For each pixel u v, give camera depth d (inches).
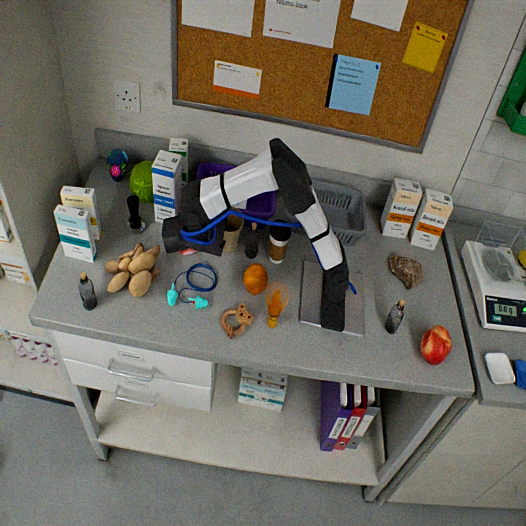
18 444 68.08
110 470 68.54
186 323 44.51
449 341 44.24
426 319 49.22
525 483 61.10
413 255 55.05
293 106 51.49
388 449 70.17
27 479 65.16
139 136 55.51
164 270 48.04
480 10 42.57
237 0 44.02
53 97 49.40
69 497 64.86
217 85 50.41
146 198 52.59
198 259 49.66
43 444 68.92
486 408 46.69
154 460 70.78
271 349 44.19
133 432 65.18
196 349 42.94
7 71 39.01
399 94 49.24
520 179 54.97
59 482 65.89
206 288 47.04
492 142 52.00
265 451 66.66
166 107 53.18
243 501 69.08
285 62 48.08
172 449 64.65
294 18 44.78
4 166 40.76
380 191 57.83
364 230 51.96
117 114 54.18
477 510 72.45
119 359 45.62
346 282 44.88
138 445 64.13
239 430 68.08
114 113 54.11
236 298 47.27
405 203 52.89
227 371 73.90
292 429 69.41
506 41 44.23
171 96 52.19
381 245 55.25
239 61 48.40
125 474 68.60
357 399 60.40
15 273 61.17
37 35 43.58
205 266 48.85
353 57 46.91
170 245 40.17
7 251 48.16
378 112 50.97
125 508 65.48
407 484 62.24
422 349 44.82
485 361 46.81
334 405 62.32
